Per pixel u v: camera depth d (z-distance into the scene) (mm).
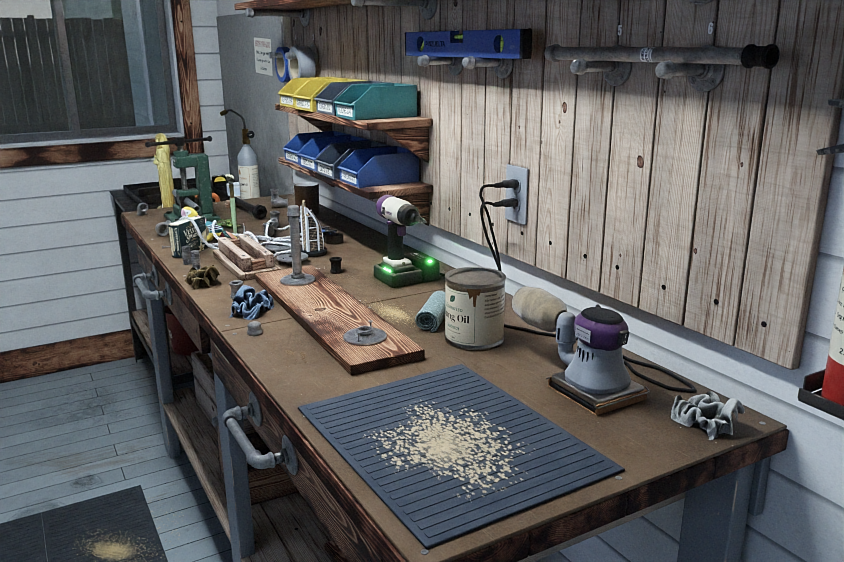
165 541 2190
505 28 1462
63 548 2155
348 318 1431
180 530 2239
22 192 3075
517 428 1051
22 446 2713
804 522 1067
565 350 1202
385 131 1725
